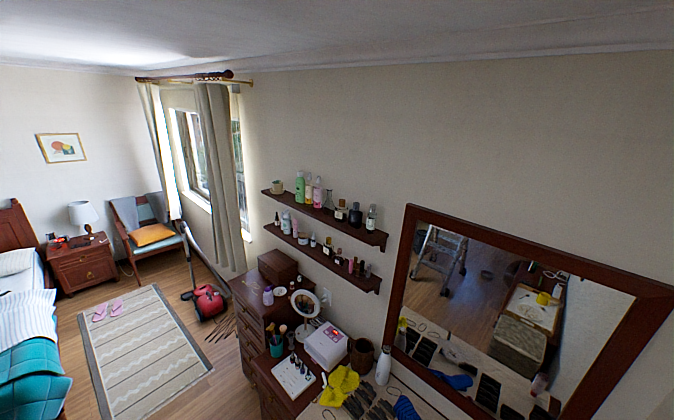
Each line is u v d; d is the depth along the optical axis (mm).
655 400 704
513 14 600
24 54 1988
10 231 2519
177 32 972
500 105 774
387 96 1019
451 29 741
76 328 2426
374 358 1494
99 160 2877
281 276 1627
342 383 1338
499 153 807
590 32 598
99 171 2905
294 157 1528
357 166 1215
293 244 1545
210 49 1297
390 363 1284
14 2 724
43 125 2501
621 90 606
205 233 3100
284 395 1273
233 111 1851
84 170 2812
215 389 1990
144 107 2600
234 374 2105
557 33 633
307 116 1362
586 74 638
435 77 879
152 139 2791
